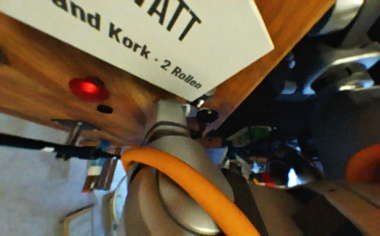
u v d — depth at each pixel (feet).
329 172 0.831
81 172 3.006
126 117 1.172
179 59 0.329
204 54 0.314
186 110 0.669
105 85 0.709
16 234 1.722
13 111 1.078
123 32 0.265
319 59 0.888
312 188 0.166
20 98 0.863
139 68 0.362
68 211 2.510
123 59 0.332
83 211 2.724
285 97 5.397
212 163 0.205
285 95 5.249
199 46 0.293
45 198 2.128
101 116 1.158
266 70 0.582
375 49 0.761
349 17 0.710
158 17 0.237
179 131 0.310
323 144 0.877
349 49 0.822
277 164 1.251
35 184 2.020
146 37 0.274
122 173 5.075
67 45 0.475
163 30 0.260
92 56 0.522
